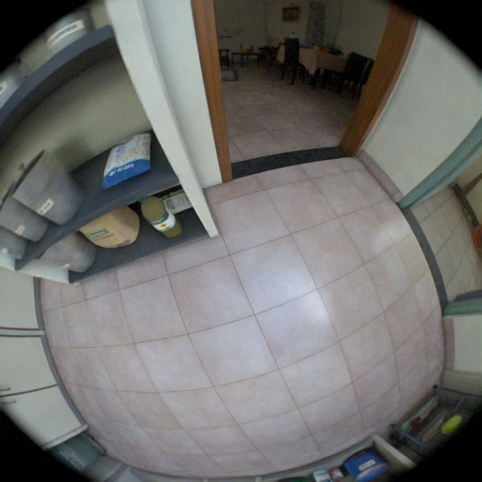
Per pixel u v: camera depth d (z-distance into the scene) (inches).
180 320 26.11
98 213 13.49
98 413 14.24
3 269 13.83
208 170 31.24
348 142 37.48
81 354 21.49
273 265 29.42
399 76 11.19
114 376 20.53
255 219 32.79
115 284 28.39
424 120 14.28
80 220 12.92
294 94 59.88
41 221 11.82
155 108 7.63
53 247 16.37
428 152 18.01
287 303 26.90
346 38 33.91
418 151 20.49
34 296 23.38
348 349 22.80
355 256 29.42
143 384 20.59
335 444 11.49
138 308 26.74
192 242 31.08
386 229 31.40
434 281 25.51
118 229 22.29
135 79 5.02
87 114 10.85
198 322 26.02
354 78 49.66
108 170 13.20
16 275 18.50
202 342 24.67
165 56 8.73
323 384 20.41
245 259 29.96
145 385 20.54
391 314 24.33
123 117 14.38
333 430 14.31
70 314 25.16
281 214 33.09
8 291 13.80
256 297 27.47
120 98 11.59
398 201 34.01
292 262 29.51
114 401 17.44
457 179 34.39
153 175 14.29
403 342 21.32
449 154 13.18
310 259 29.59
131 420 15.51
